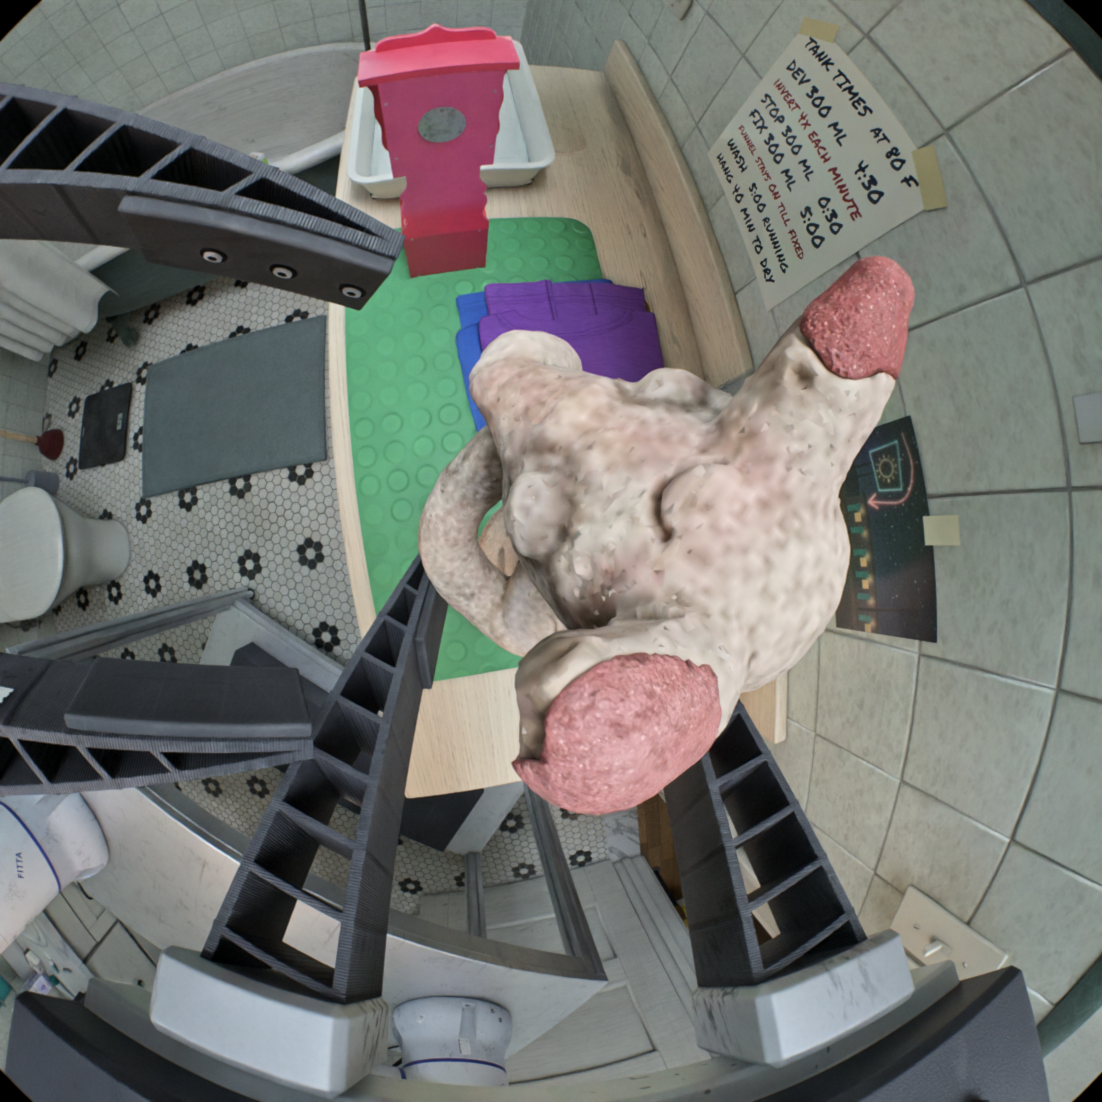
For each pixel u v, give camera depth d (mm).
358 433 349
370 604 363
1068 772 92
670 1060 507
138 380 971
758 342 335
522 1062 558
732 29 164
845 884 266
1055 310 83
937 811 185
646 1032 615
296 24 402
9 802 171
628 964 864
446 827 1013
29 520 554
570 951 516
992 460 149
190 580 1067
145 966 479
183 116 494
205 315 1016
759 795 57
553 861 746
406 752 66
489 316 343
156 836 313
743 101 214
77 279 428
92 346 893
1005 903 103
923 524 206
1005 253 97
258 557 1116
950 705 189
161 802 327
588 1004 743
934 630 203
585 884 1256
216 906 329
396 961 381
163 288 751
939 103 76
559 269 375
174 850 319
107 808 295
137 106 366
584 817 1354
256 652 955
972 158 82
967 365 149
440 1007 372
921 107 88
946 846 169
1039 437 115
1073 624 104
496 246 361
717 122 258
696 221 337
